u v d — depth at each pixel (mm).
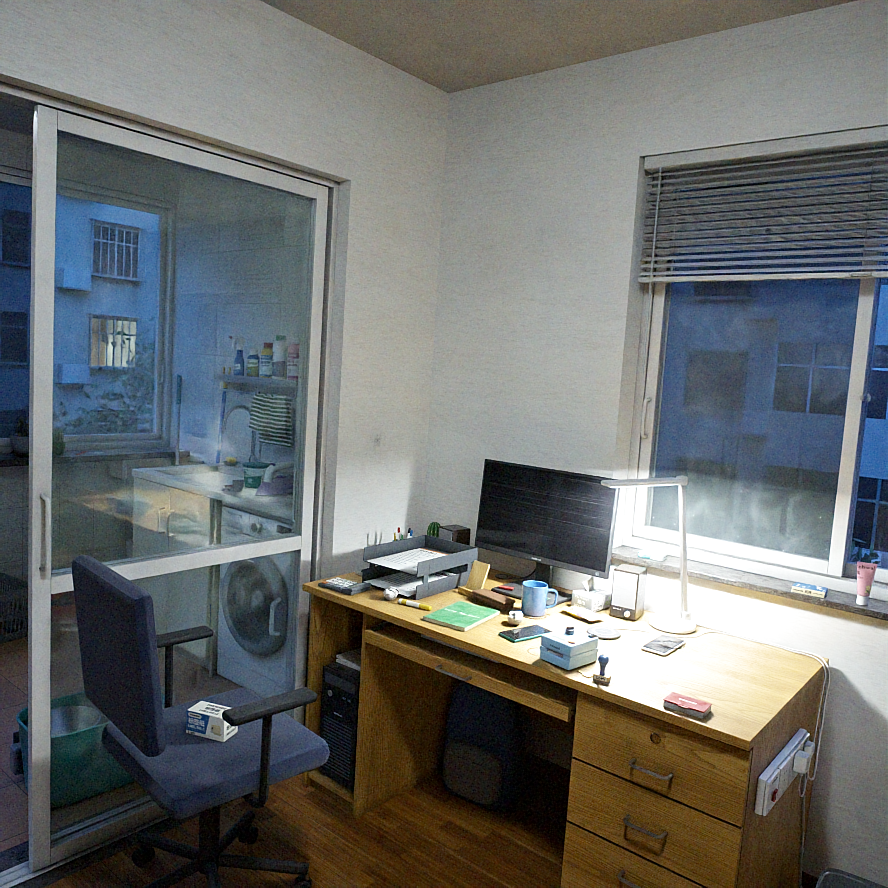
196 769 1864
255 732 2068
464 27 2413
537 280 2777
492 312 2912
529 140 2777
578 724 1933
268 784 1860
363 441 2863
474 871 2286
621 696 1831
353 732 2545
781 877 2039
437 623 2265
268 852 2313
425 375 3091
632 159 2521
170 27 2102
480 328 2952
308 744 2026
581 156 2643
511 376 2866
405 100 2832
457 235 3008
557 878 2277
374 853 2342
